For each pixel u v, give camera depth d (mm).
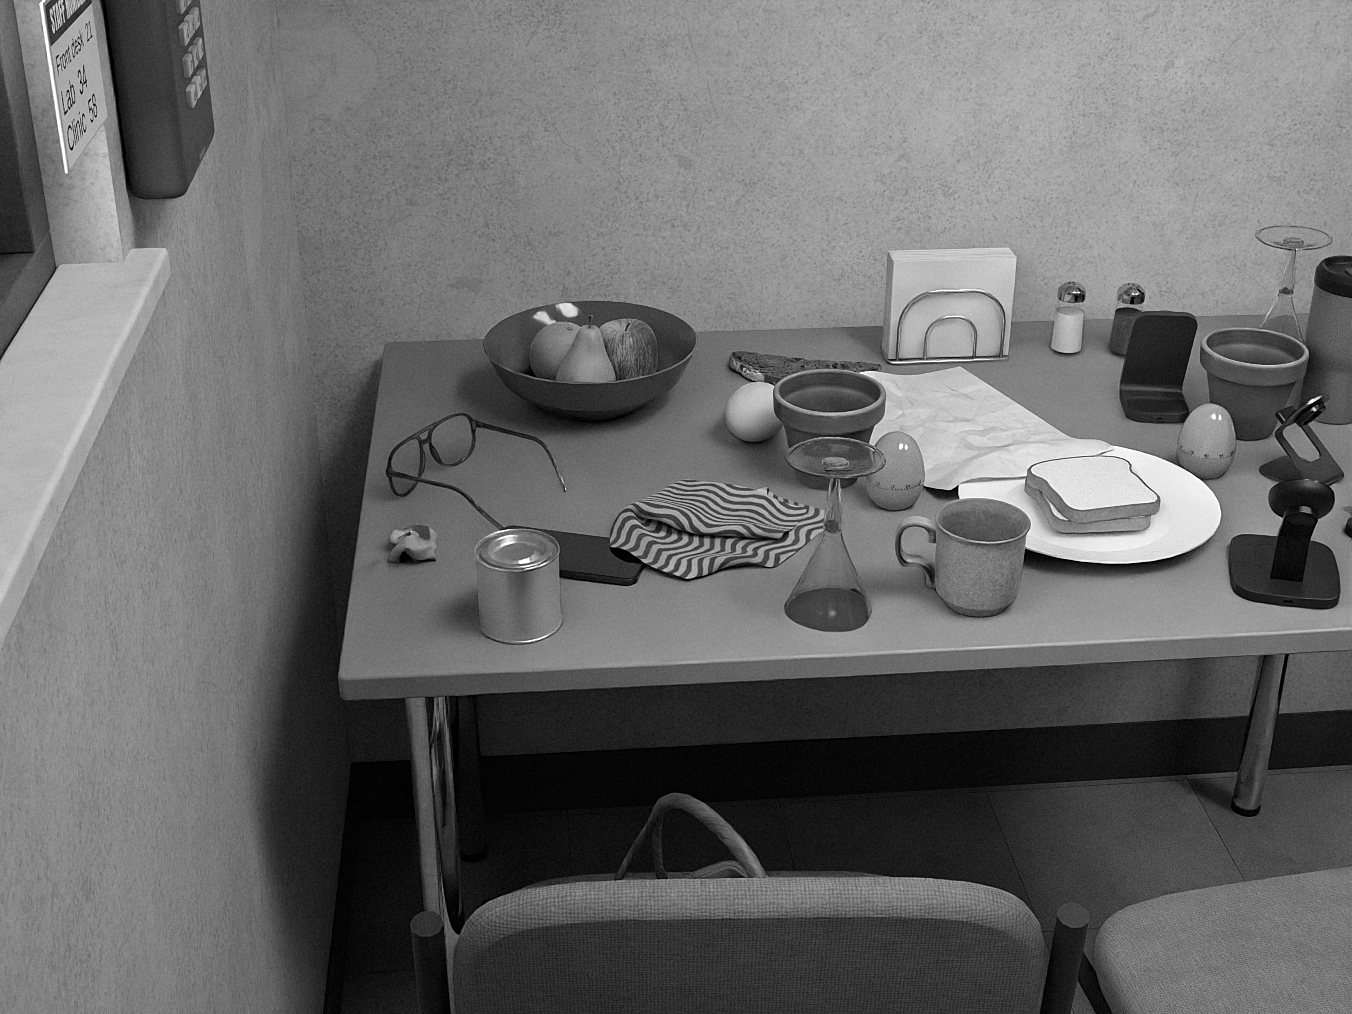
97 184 1171
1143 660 1596
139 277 1171
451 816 1678
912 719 2550
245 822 1593
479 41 2050
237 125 1707
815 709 2526
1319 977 1606
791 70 2098
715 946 1171
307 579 2104
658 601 1643
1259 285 2281
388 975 2262
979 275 2091
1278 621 1612
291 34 2026
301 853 1949
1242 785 2532
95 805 1061
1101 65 2128
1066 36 2107
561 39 2057
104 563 1110
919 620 1614
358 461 2284
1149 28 2111
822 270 2219
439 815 1668
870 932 1166
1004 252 2101
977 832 2520
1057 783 2621
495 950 1170
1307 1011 1569
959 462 1879
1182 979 1610
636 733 2518
